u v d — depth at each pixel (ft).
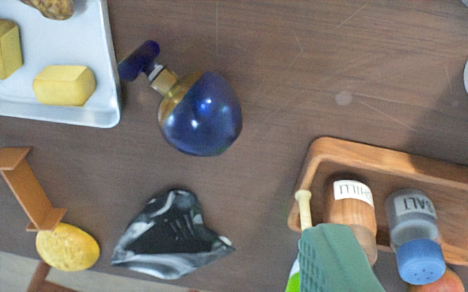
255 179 1.227
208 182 1.267
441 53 0.882
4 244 1.717
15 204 1.505
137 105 1.110
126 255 1.324
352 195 1.040
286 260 1.471
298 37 0.913
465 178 1.013
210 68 0.999
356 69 0.942
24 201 1.321
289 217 1.180
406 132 1.033
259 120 1.079
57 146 1.265
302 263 0.324
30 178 1.353
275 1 0.869
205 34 0.943
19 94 1.134
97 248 1.549
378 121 1.025
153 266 1.422
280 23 0.898
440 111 0.978
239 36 0.933
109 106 1.108
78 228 1.540
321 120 1.049
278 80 0.992
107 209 1.436
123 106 1.120
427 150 1.059
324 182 1.159
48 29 0.986
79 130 1.206
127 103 1.111
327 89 0.987
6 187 1.446
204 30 0.937
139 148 1.216
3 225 1.617
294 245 1.407
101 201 1.411
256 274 1.560
